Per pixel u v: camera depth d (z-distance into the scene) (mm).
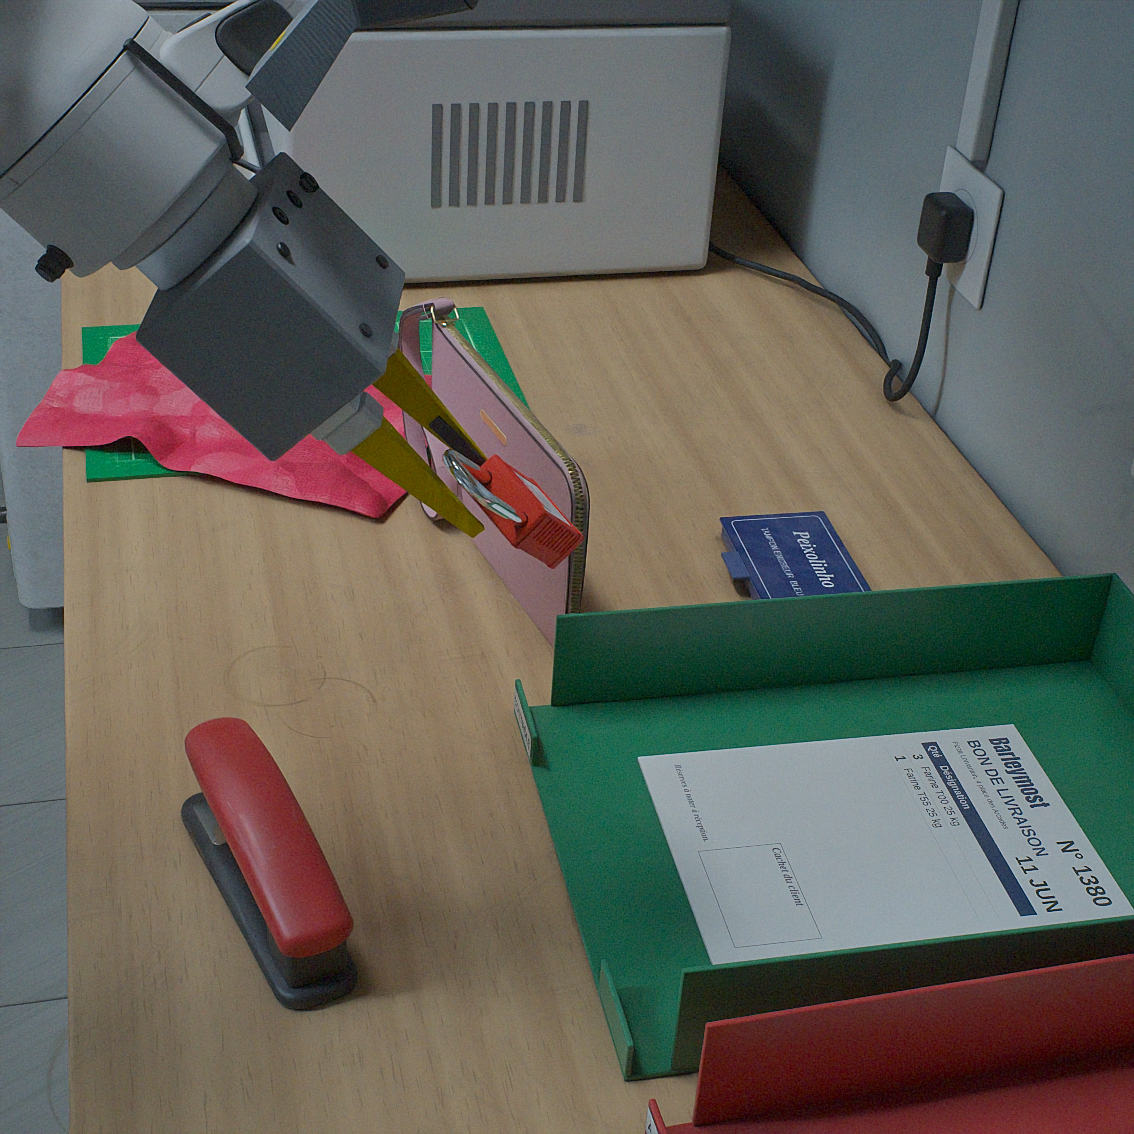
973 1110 745
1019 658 1010
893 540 1125
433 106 1316
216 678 967
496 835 874
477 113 1327
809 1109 740
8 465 2105
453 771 913
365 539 1092
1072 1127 740
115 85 610
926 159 1253
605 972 773
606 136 1362
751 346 1347
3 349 2020
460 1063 754
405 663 988
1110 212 1025
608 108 1350
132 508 1106
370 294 685
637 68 1338
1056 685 1000
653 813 890
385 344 670
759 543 1086
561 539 755
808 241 1483
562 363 1305
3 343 2016
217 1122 722
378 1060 753
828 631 969
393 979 792
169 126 620
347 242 696
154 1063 745
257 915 809
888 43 1299
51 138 607
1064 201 1074
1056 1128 739
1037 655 1011
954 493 1179
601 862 858
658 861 861
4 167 615
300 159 1315
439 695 965
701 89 1359
